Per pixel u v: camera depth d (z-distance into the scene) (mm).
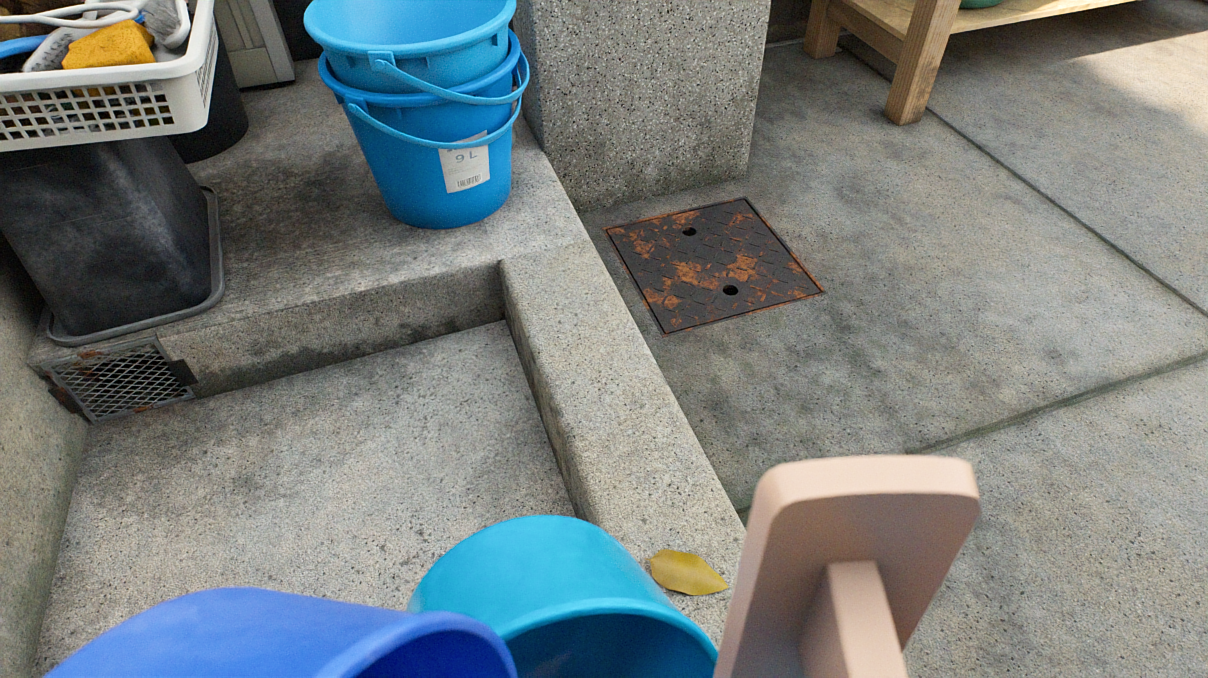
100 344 907
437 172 983
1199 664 760
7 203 788
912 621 187
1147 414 996
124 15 769
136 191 844
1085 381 1040
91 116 756
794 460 949
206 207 1101
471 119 943
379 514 861
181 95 746
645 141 1280
